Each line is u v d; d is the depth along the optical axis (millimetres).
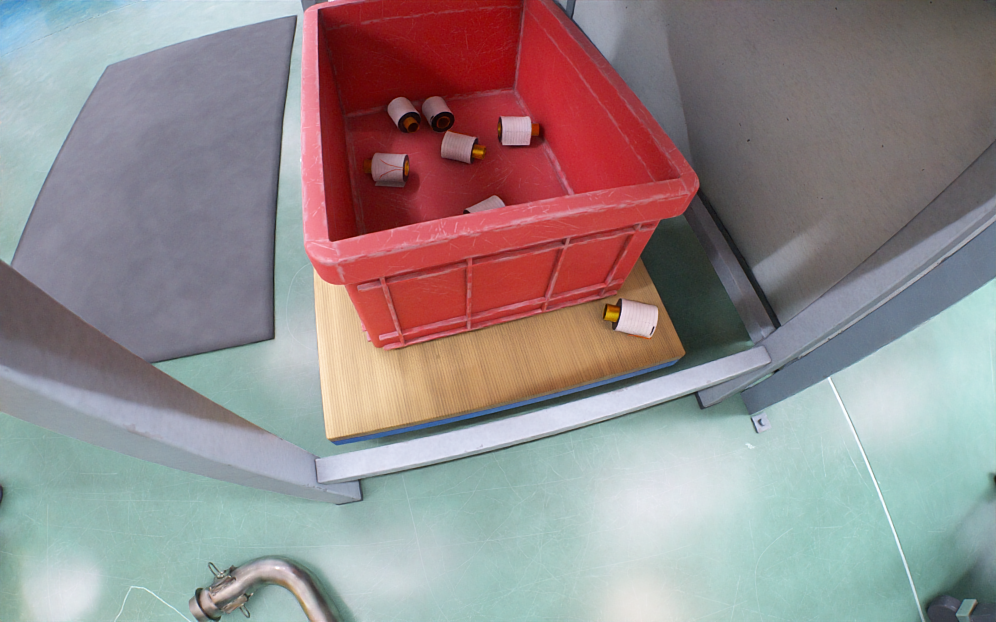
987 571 463
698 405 629
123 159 842
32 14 1459
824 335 385
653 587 497
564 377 487
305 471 351
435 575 498
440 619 470
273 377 617
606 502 554
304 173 345
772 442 600
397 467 387
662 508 551
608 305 503
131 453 171
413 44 602
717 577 501
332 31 544
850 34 331
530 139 665
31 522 454
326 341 494
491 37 628
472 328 497
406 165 599
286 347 643
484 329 513
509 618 475
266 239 738
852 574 490
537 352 501
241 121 906
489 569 506
